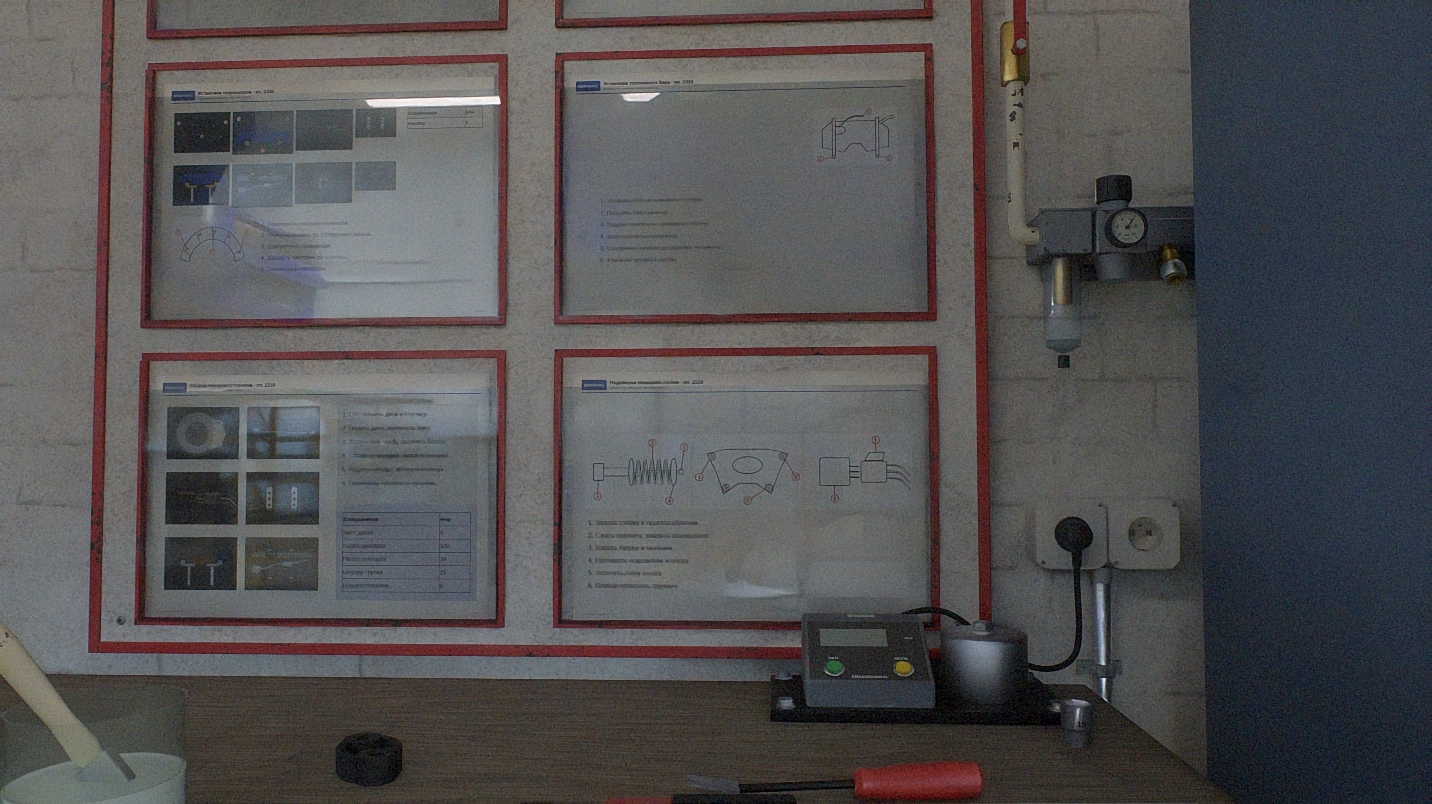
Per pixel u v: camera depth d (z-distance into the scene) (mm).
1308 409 840
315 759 866
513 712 1015
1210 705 1031
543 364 1200
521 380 1201
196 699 1070
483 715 1004
